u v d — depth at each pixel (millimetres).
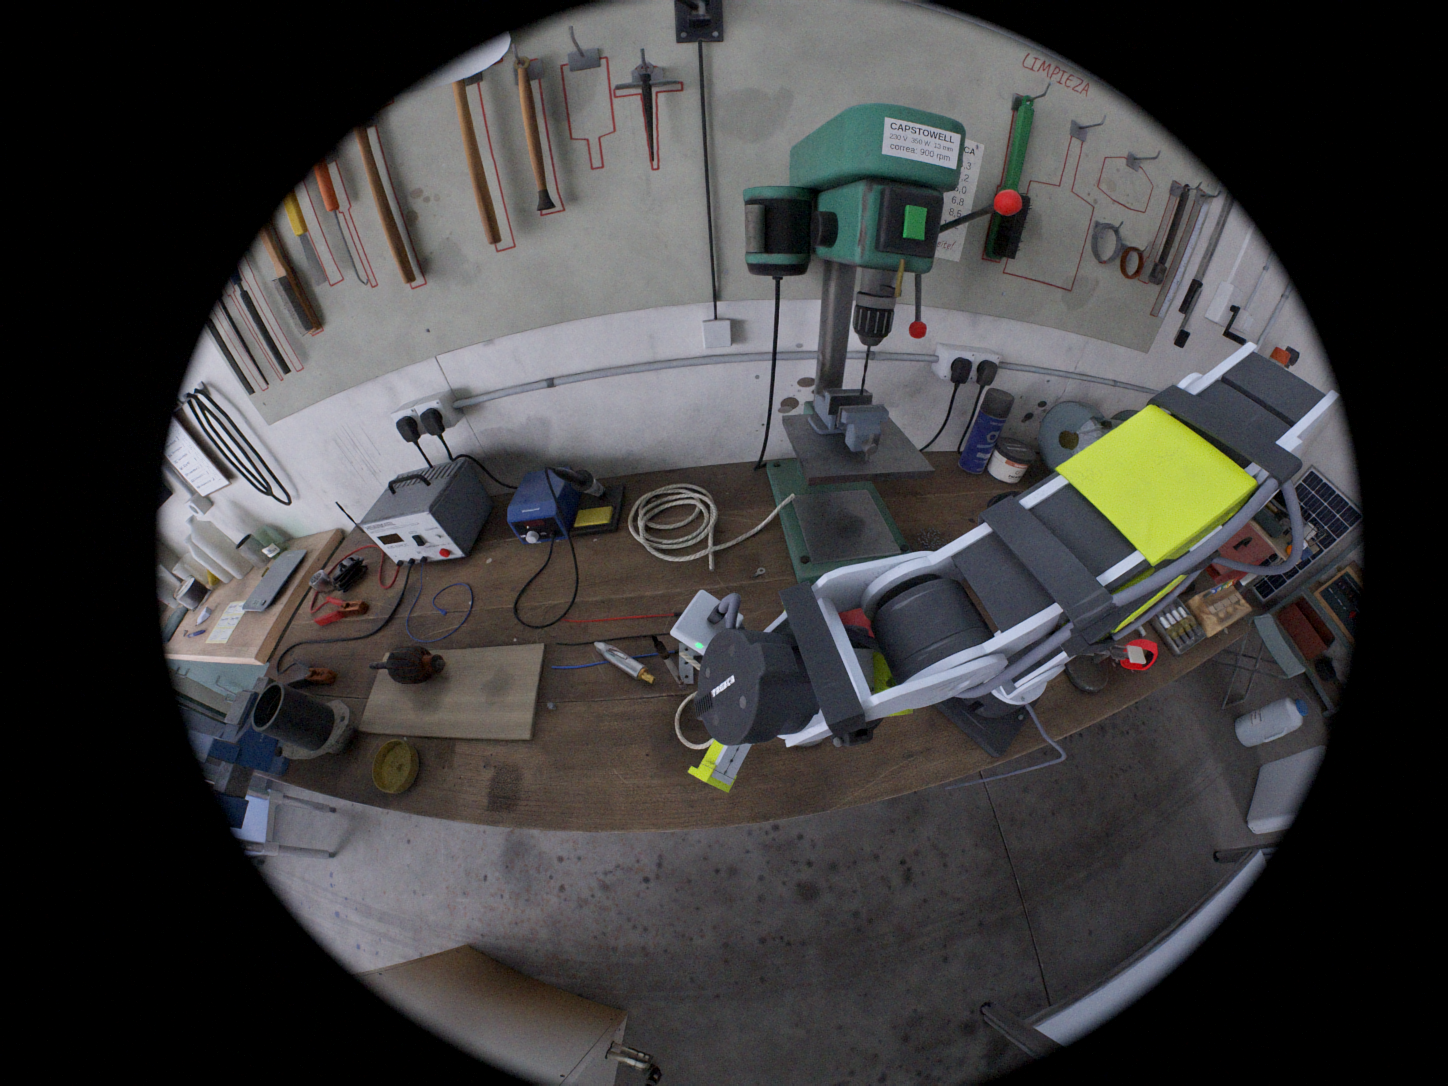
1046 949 601
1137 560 114
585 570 588
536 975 596
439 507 526
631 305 485
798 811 347
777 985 640
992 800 988
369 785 311
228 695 600
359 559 561
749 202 333
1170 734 1011
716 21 178
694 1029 535
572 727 409
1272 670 1071
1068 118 246
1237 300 424
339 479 597
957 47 194
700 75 235
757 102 275
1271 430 83
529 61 170
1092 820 866
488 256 370
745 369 631
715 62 225
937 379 684
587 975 625
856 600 199
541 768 369
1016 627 137
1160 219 343
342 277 302
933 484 742
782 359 607
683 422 700
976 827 932
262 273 225
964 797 1009
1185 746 957
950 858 874
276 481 512
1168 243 358
